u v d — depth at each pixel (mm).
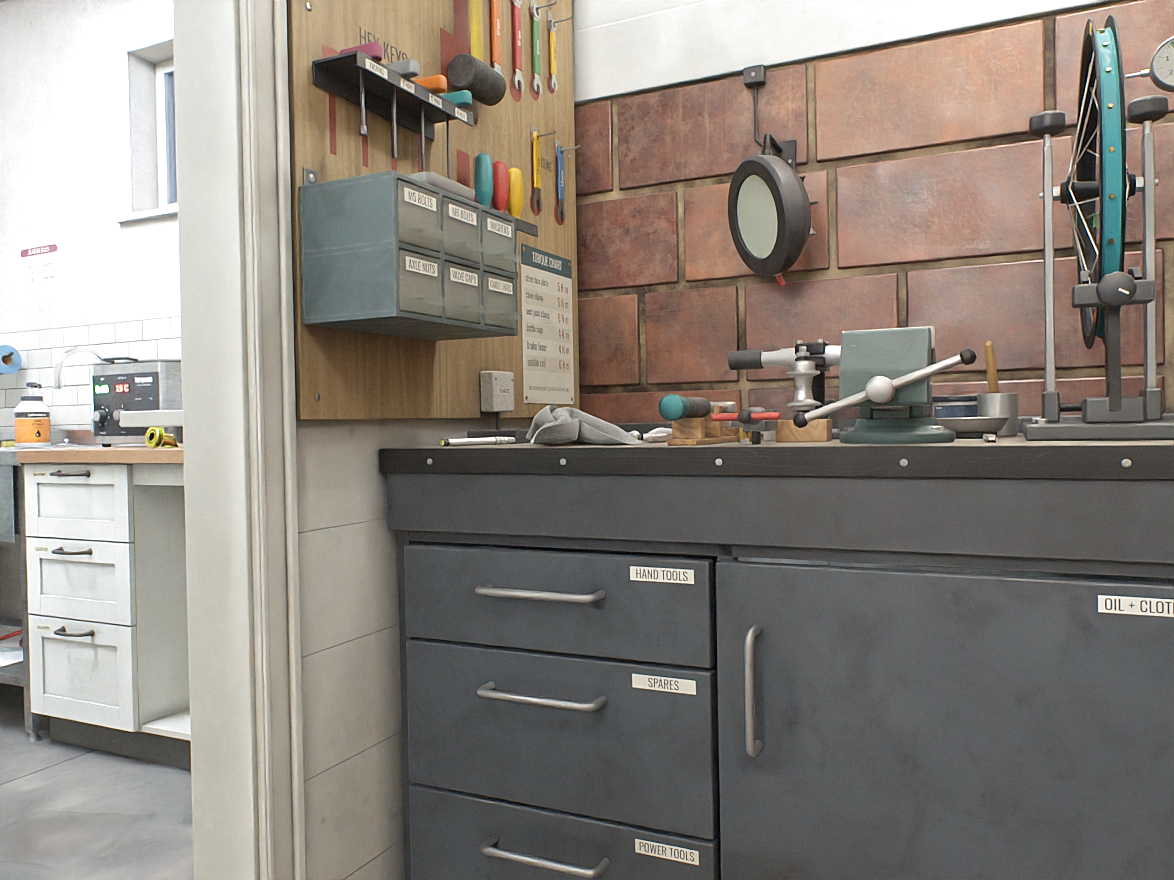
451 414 1449
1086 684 924
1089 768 924
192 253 1111
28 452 2652
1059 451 923
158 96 3398
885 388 963
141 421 1266
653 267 1826
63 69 3466
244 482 1081
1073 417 1486
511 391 1567
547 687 1199
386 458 1298
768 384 1737
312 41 1169
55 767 2534
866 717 1020
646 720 1138
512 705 1224
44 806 2271
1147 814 903
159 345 3251
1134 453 894
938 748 987
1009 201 1540
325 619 1207
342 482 1241
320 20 1183
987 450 952
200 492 1113
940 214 1588
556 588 1190
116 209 3350
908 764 1001
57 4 3474
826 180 1674
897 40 1612
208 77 1093
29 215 3573
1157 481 893
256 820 1090
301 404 1144
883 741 1012
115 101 3341
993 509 958
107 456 2500
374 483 1303
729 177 1763
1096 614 919
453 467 1248
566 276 1826
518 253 1652
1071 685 930
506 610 1225
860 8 1636
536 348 1707
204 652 1115
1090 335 1172
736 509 1081
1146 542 898
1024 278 1533
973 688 971
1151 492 895
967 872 977
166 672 2604
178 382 2783
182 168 1115
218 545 1101
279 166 1114
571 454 1167
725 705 1092
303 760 1135
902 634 1001
